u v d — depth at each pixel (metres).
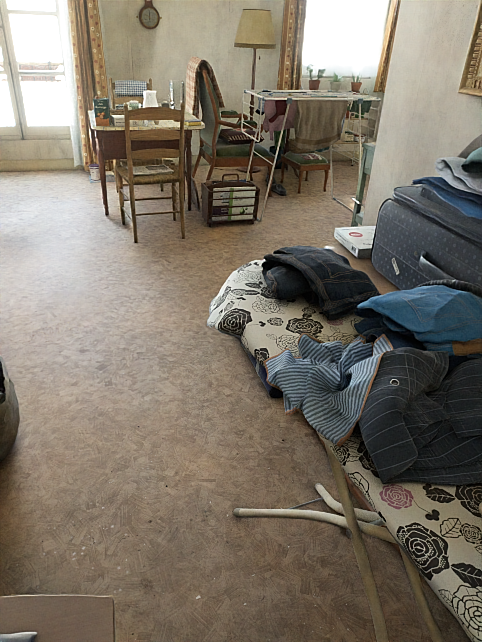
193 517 1.563
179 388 2.118
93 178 4.817
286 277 1.187
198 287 2.951
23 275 3.000
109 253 3.338
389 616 1.319
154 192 4.606
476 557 0.624
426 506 0.689
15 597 0.907
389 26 5.232
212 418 1.963
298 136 3.748
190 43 4.947
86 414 1.955
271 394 2.072
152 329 2.522
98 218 3.931
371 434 0.751
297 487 1.682
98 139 3.687
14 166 5.035
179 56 4.977
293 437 1.889
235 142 4.426
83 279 2.984
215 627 1.278
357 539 1.053
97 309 2.677
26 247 3.372
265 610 1.320
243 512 1.528
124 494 1.629
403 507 0.686
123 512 1.569
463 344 0.908
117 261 3.231
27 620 0.873
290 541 1.502
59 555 1.434
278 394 2.082
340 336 1.069
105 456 1.769
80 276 3.018
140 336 2.461
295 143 3.759
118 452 1.788
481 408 0.815
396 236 1.417
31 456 1.756
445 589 0.589
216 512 1.582
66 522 1.529
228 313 1.155
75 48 4.475
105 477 1.687
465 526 0.663
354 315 1.150
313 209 4.347
